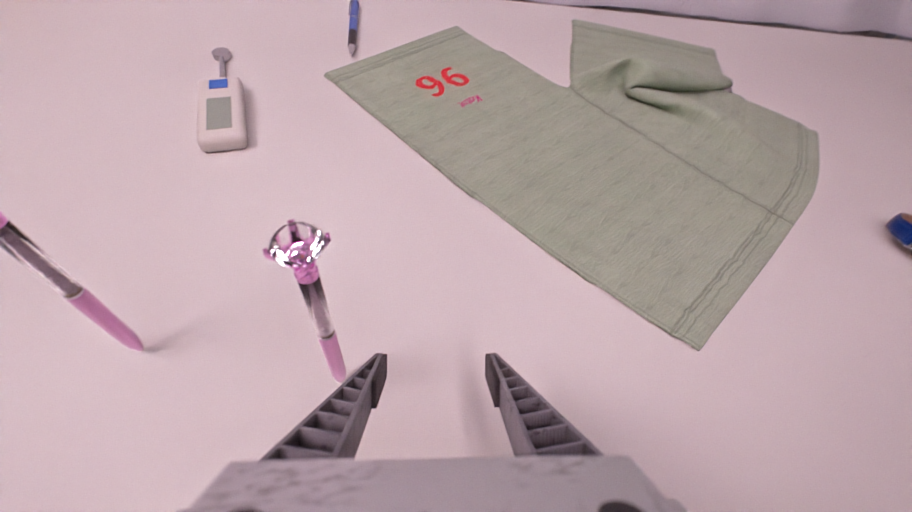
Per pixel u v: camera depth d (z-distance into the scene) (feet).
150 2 1.639
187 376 0.816
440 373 0.876
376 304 0.956
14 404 0.754
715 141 1.460
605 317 1.003
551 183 1.247
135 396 0.784
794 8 2.171
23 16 1.486
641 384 0.911
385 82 1.465
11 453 0.710
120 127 1.206
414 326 0.934
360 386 0.506
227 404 0.794
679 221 1.210
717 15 2.165
